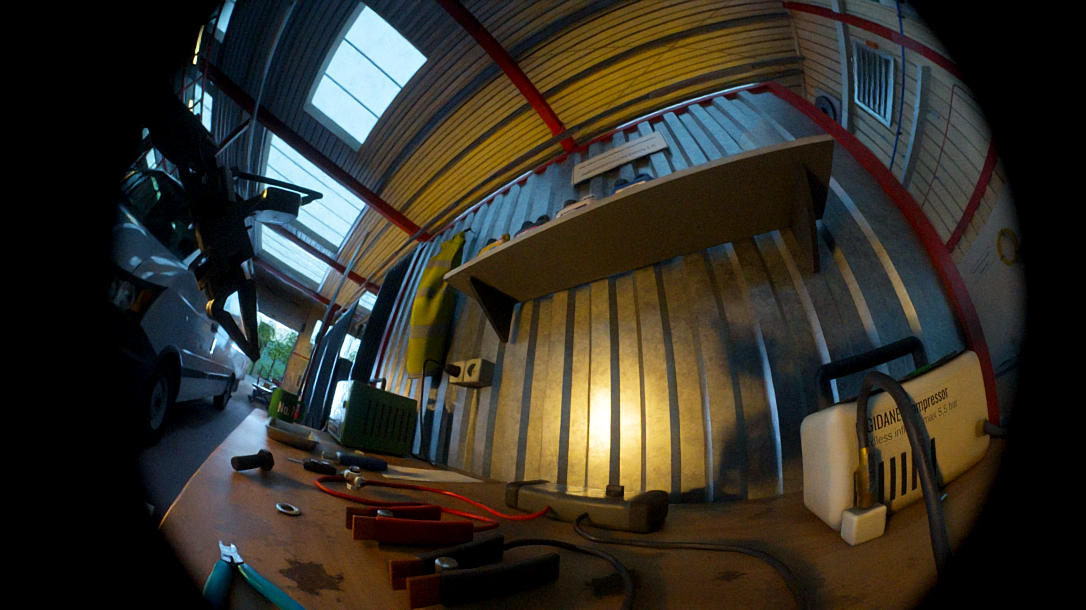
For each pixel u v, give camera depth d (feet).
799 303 1.340
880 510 0.208
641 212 1.595
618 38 8.950
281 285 32.281
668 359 1.688
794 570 0.260
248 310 0.413
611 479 1.504
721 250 1.834
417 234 16.542
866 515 0.232
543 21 8.180
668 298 1.928
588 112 13.183
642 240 1.822
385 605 0.195
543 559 0.441
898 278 0.857
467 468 2.222
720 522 0.753
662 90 8.126
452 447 2.373
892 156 4.101
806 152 0.958
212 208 0.239
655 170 2.570
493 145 15.279
